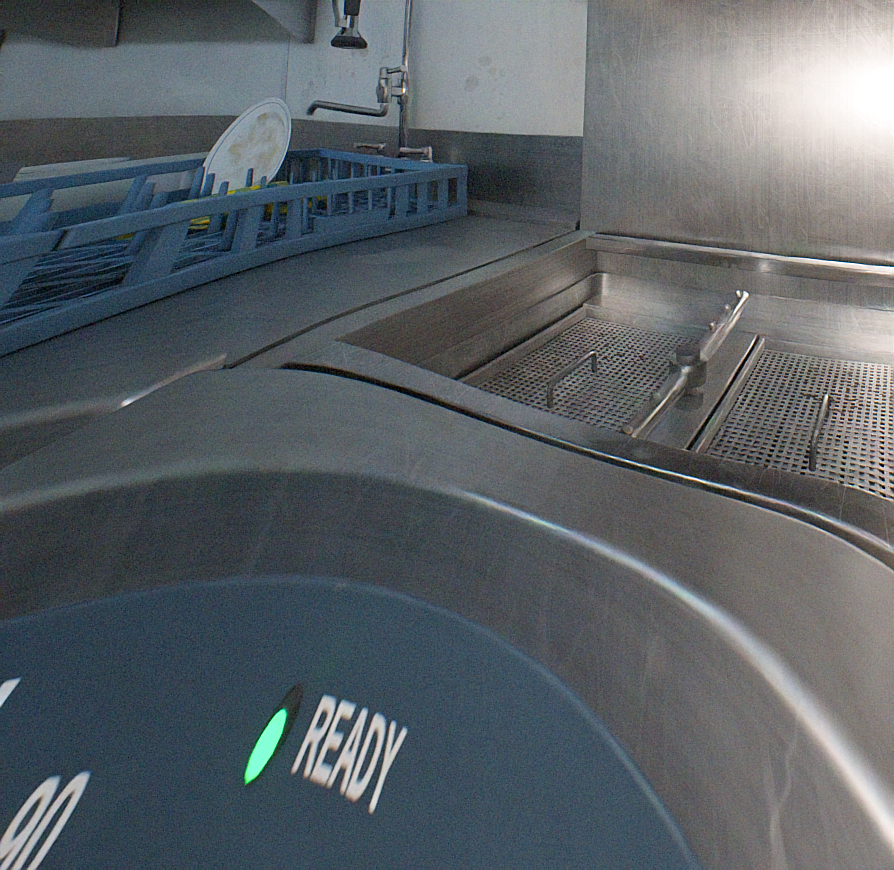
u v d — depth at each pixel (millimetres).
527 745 232
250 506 300
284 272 593
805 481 281
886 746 197
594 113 918
